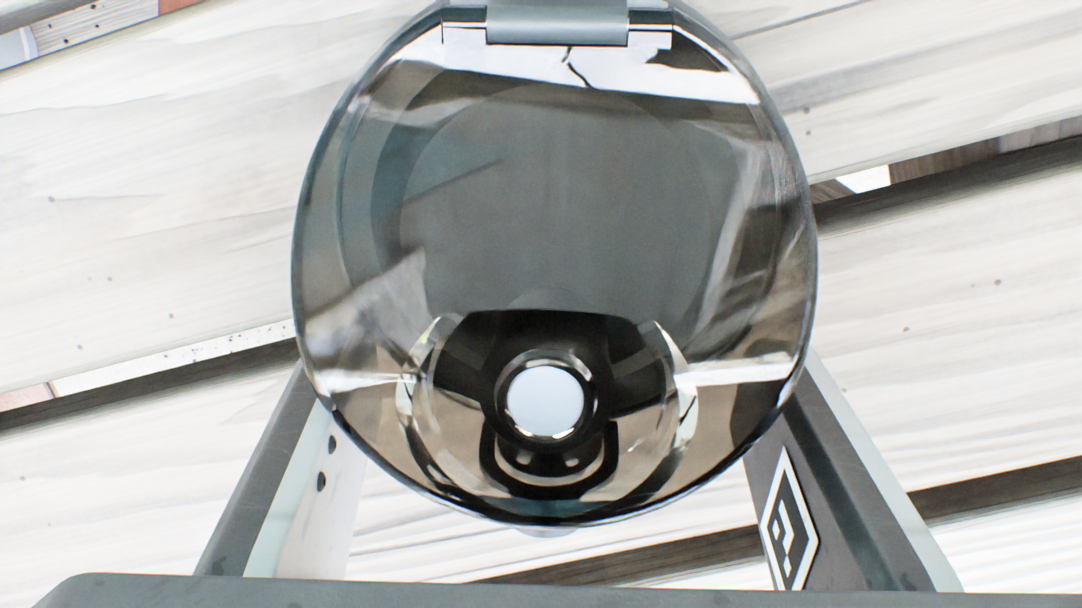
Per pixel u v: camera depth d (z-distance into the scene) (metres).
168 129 0.147
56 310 0.161
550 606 0.065
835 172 0.143
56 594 0.066
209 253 0.155
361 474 0.127
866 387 0.156
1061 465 0.171
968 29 0.134
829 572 0.095
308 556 0.095
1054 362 0.152
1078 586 0.169
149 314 0.160
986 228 0.145
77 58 0.144
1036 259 0.146
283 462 0.096
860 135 0.141
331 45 0.141
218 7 0.140
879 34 0.135
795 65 0.137
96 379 1.082
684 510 0.168
